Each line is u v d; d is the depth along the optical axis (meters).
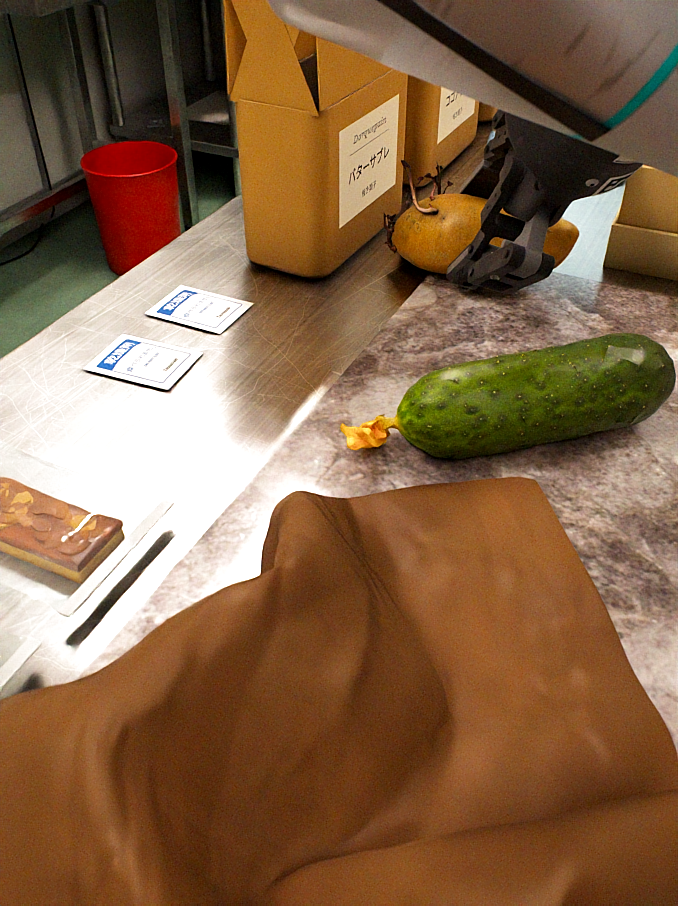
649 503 0.389
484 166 0.514
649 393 0.404
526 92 0.204
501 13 0.184
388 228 0.563
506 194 0.451
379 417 0.410
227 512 0.386
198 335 0.506
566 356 0.397
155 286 0.552
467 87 0.213
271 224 0.543
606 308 0.526
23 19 2.320
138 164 2.347
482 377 0.389
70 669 0.322
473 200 0.527
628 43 0.187
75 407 0.450
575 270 0.568
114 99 2.649
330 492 0.396
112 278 2.335
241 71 0.492
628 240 0.553
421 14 0.188
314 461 0.413
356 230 0.572
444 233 0.522
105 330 0.510
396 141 0.584
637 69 0.192
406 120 0.640
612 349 0.401
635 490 0.396
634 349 0.402
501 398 0.387
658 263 0.554
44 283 2.314
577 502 0.390
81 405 0.452
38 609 0.344
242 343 0.499
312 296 0.542
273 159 0.514
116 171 2.339
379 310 0.528
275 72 0.481
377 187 0.579
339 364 0.481
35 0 1.716
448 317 0.518
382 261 0.578
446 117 0.666
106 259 2.422
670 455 0.416
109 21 2.611
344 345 0.497
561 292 0.542
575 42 0.188
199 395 0.458
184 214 2.501
